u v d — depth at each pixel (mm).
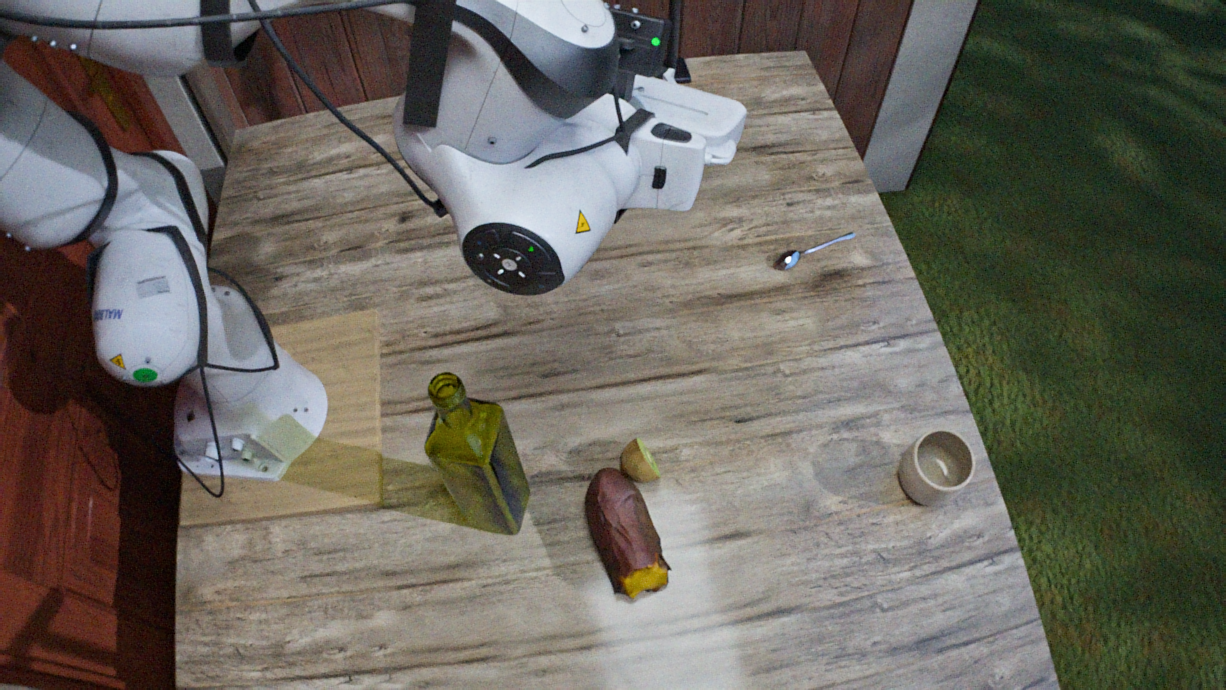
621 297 1023
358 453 891
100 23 250
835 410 938
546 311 1012
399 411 939
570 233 486
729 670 782
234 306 708
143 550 1025
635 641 799
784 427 927
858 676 773
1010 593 812
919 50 1694
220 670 768
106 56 352
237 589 819
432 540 856
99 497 931
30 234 481
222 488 726
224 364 713
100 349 544
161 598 1049
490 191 478
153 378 574
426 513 873
